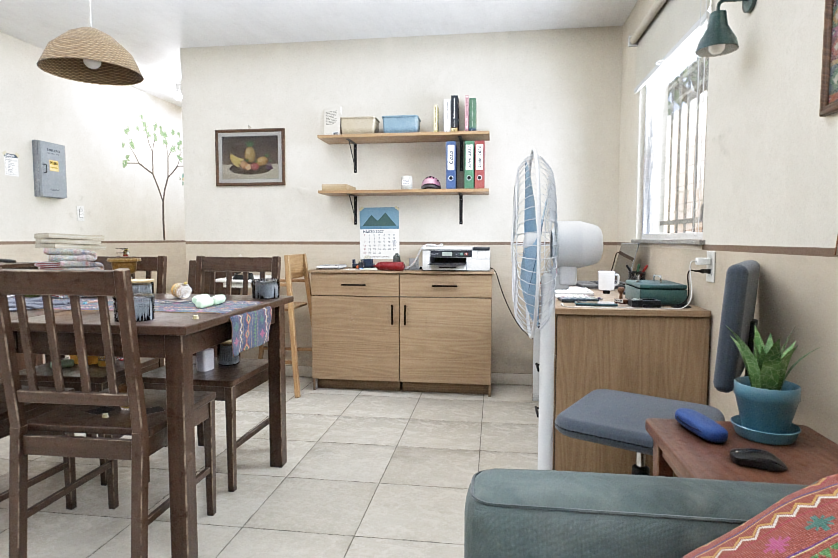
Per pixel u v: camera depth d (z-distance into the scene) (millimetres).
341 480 2242
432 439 2700
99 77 2137
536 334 3311
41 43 3795
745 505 819
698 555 718
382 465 2390
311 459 2453
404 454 2511
